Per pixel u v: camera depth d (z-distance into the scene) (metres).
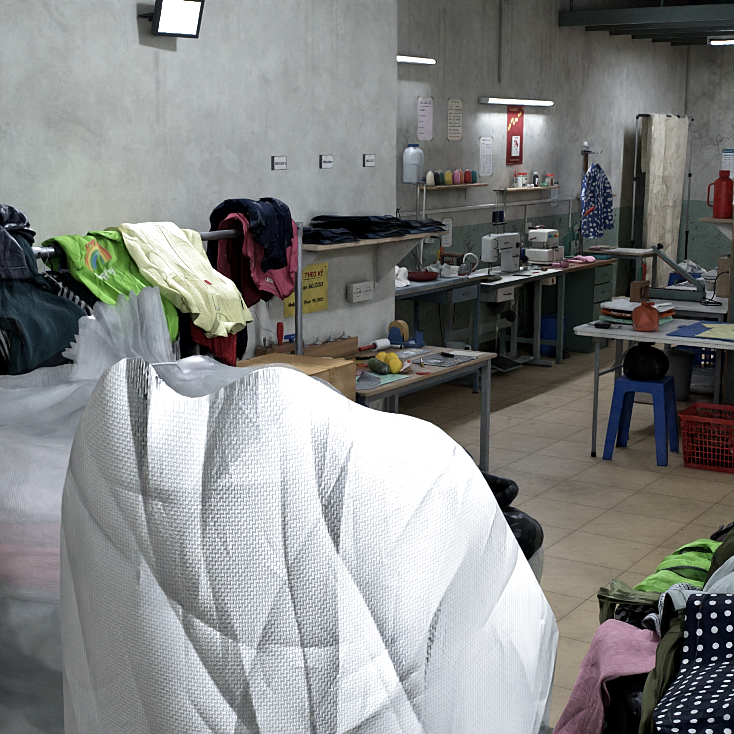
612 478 6.804
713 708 1.773
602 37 11.709
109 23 4.613
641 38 12.240
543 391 9.086
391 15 6.174
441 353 6.090
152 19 4.790
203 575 0.965
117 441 1.011
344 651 0.959
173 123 4.952
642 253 11.346
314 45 5.673
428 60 9.021
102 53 4.599
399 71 8.854
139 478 0.992
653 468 7.012
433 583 0.982
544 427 7.975
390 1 6.154
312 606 0.954
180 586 0.973
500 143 10.231
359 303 6.197
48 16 4.370
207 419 0.972
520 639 1.056
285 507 0.952
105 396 1.032
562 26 10.917
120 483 1.004
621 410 7.423
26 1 4.283
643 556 5.551
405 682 0.975
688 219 13.494
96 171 4.634
